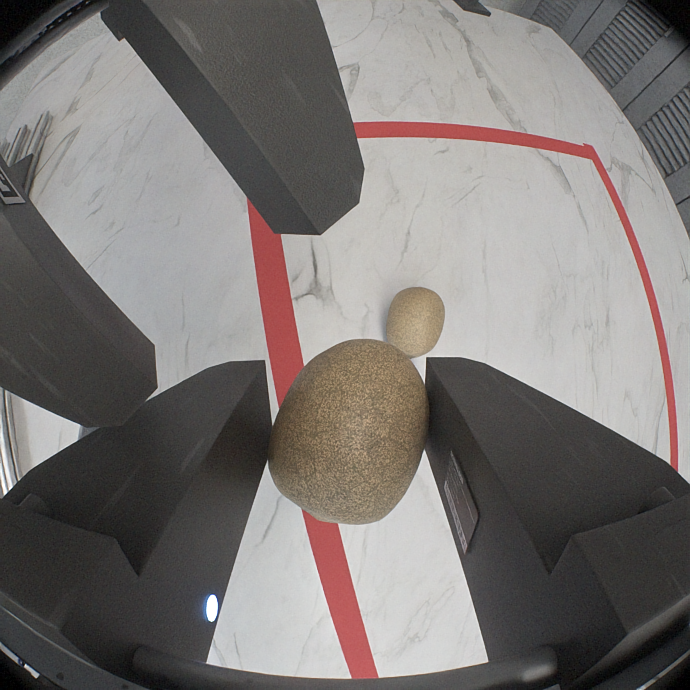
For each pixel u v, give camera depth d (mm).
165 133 274
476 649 237
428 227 288
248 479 74
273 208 67
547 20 600
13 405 219
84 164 260
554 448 50
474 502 54
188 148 274
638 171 361
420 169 297
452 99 321
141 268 254
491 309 284
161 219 261
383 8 349
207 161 274
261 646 219
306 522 242
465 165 305
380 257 278
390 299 274
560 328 291
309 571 236
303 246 272
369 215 283
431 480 257
